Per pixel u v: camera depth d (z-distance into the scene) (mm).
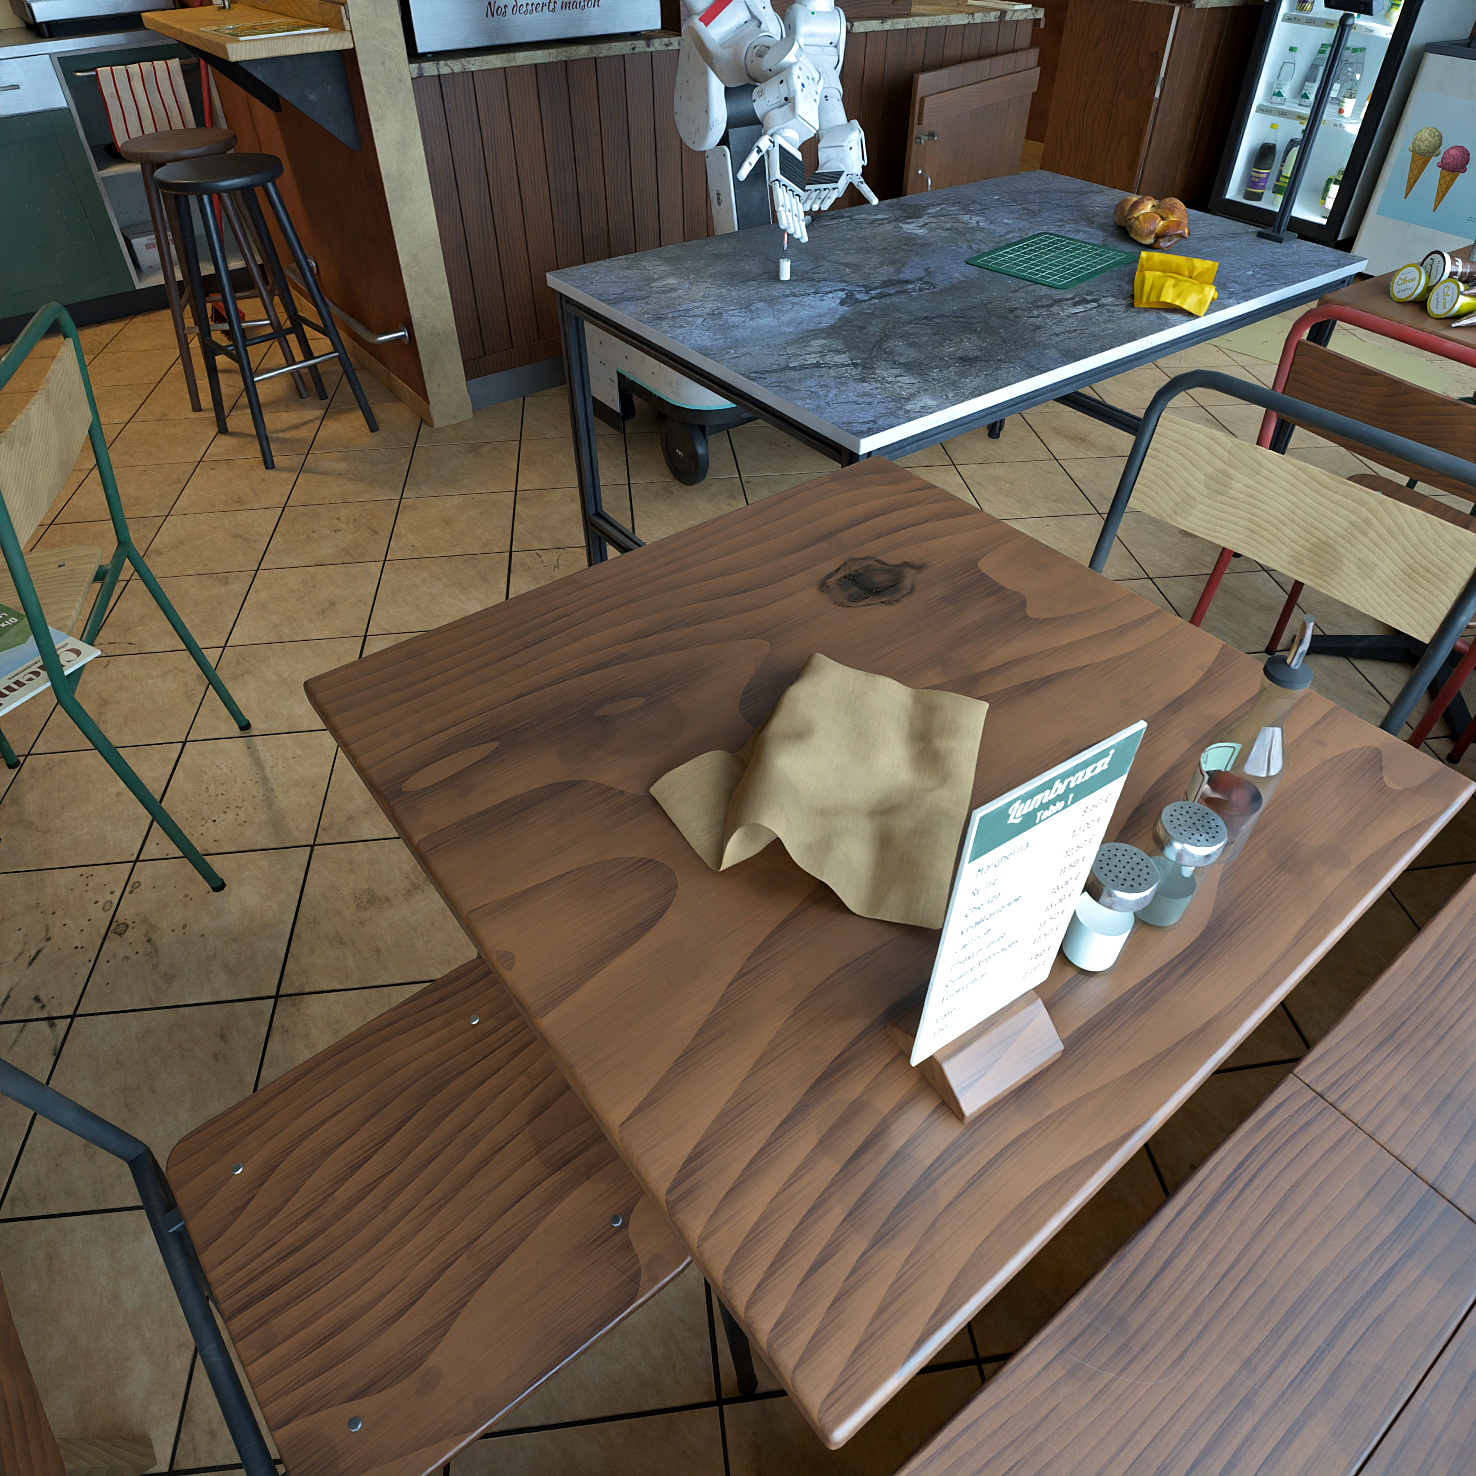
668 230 3000
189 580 2267
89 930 1530
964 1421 538
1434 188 3555
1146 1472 519
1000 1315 1135
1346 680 2018
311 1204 789
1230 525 1166
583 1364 1094
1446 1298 582
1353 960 1504
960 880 431
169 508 2516
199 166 2372
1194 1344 566
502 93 2488
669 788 723
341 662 2040
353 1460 659
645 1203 794
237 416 2925
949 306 1637
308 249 3182
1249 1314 578
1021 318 1599
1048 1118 552
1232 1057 1382
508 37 2410
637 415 2925
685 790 718
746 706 815
